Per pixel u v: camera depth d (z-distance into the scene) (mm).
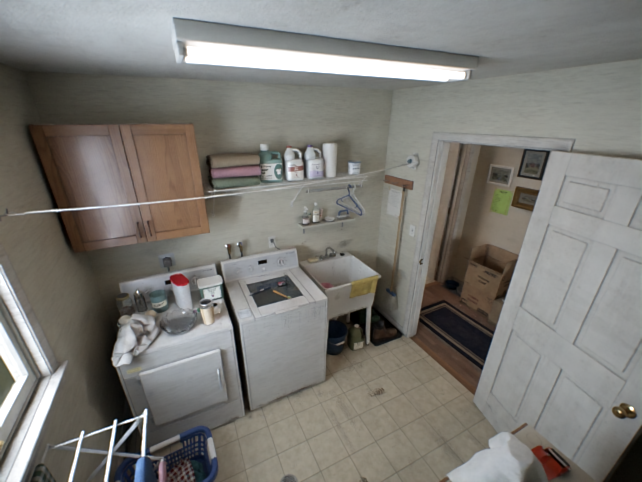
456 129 2186
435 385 2590
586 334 1522
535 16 766
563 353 1646
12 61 1388
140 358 1742
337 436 2173
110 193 1772
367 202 3058
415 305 2994
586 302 1507
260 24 835
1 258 1123
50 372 1335
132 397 1813
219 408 2156
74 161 1643
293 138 2468
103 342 2101
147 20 802
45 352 1306
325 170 2509
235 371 2094
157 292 2107
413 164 2558
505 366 2069
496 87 1877
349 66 1060
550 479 1127
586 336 1522
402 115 2654
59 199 1669
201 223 2066
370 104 2664
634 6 697
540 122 1691
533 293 1808
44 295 1412
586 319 1523
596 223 1435
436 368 2766
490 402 2234
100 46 1094
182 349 1843
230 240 2554
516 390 1990
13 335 1203
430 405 2409
